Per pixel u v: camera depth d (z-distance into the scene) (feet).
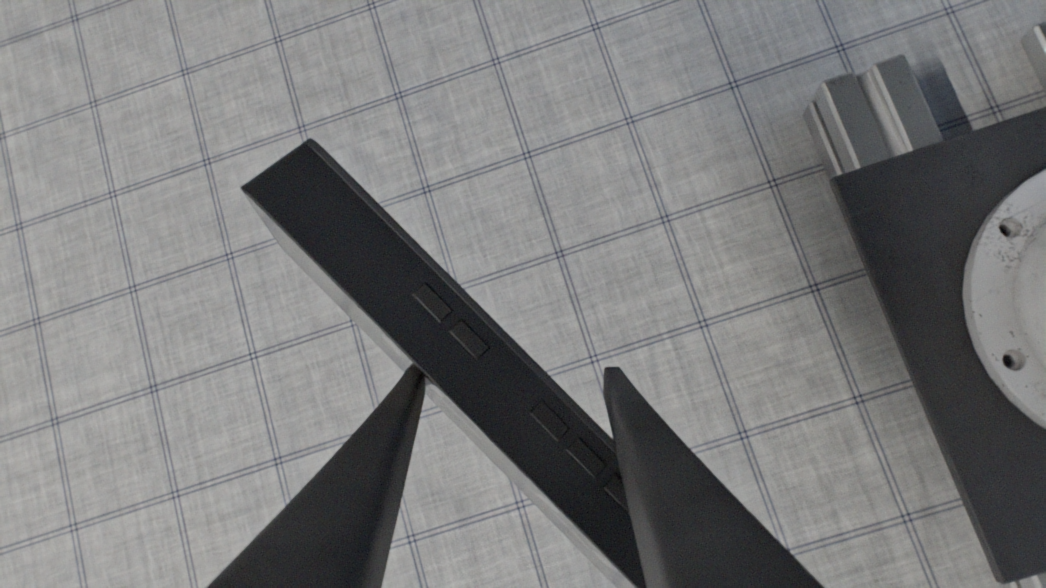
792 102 1.349
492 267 1.362
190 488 1.357
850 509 1.226
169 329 1.413
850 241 1.297
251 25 1.501
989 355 1.069
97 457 1.387
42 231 1.477
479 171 1.395
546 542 1.271
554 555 1.266
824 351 1.271
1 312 1.458
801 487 1.240
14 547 1.376
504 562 1.274
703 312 1.305
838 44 1.358
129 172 1.477
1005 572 1.049
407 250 0.529
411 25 1.461
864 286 1.282
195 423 1.377
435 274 0.529
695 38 1.390
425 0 1.467
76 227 1.470
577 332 1.324
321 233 0.520
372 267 0.522
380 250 0.526
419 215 1.394
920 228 1.139
